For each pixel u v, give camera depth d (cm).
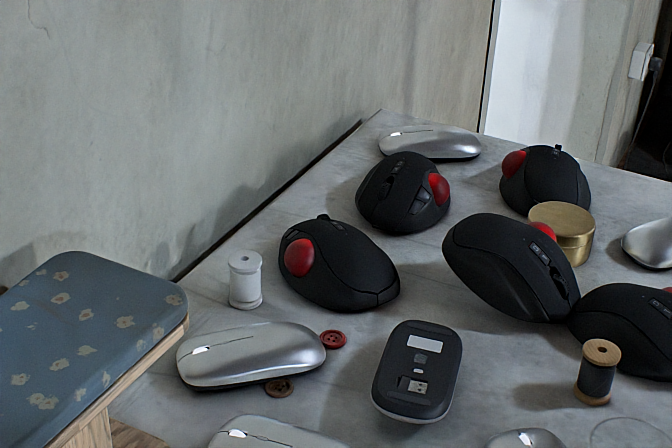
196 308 76.5
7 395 50.1
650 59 254.5
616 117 258.4
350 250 77.0
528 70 236.0
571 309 75.3
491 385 69.8
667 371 69.5
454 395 68.7
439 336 70.9
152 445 61.4
